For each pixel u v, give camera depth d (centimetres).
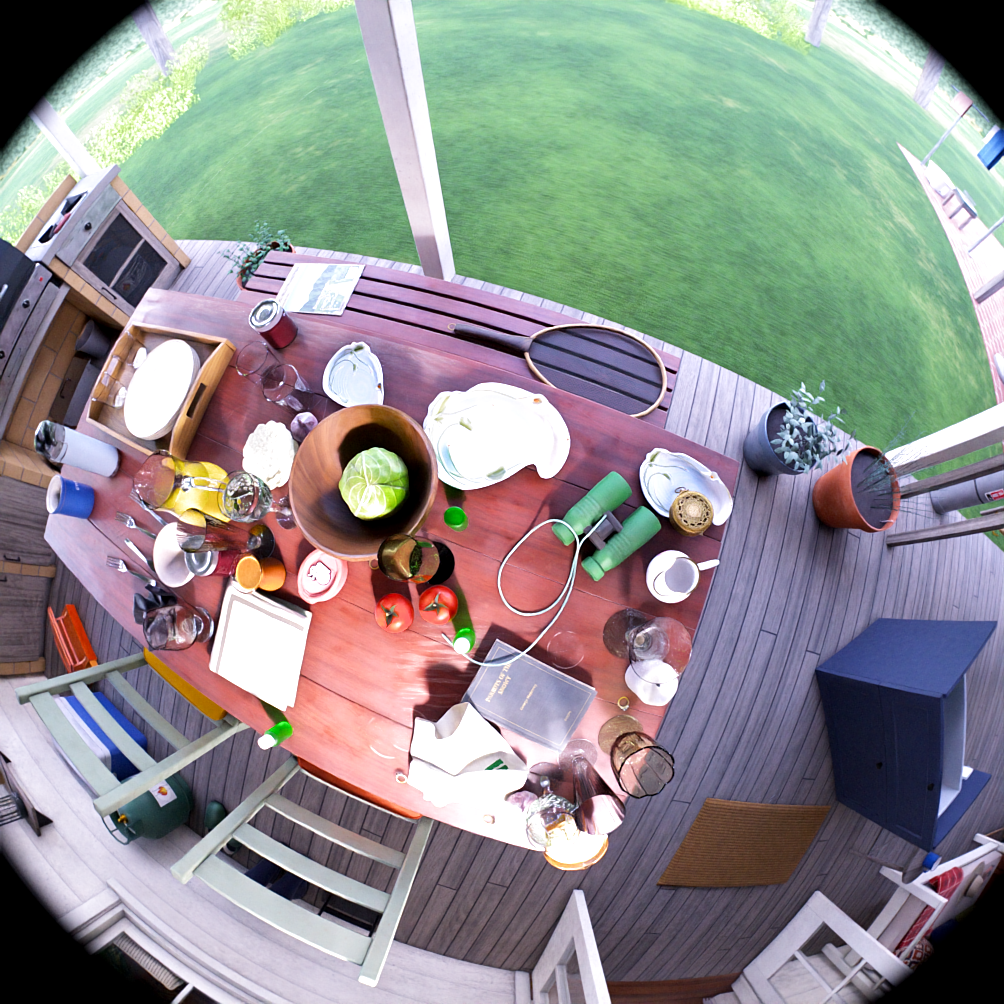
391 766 62.1
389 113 76.3
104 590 66.5
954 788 68.1
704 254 169.8
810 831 116.3
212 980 42.6
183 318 79.6
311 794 124.3
